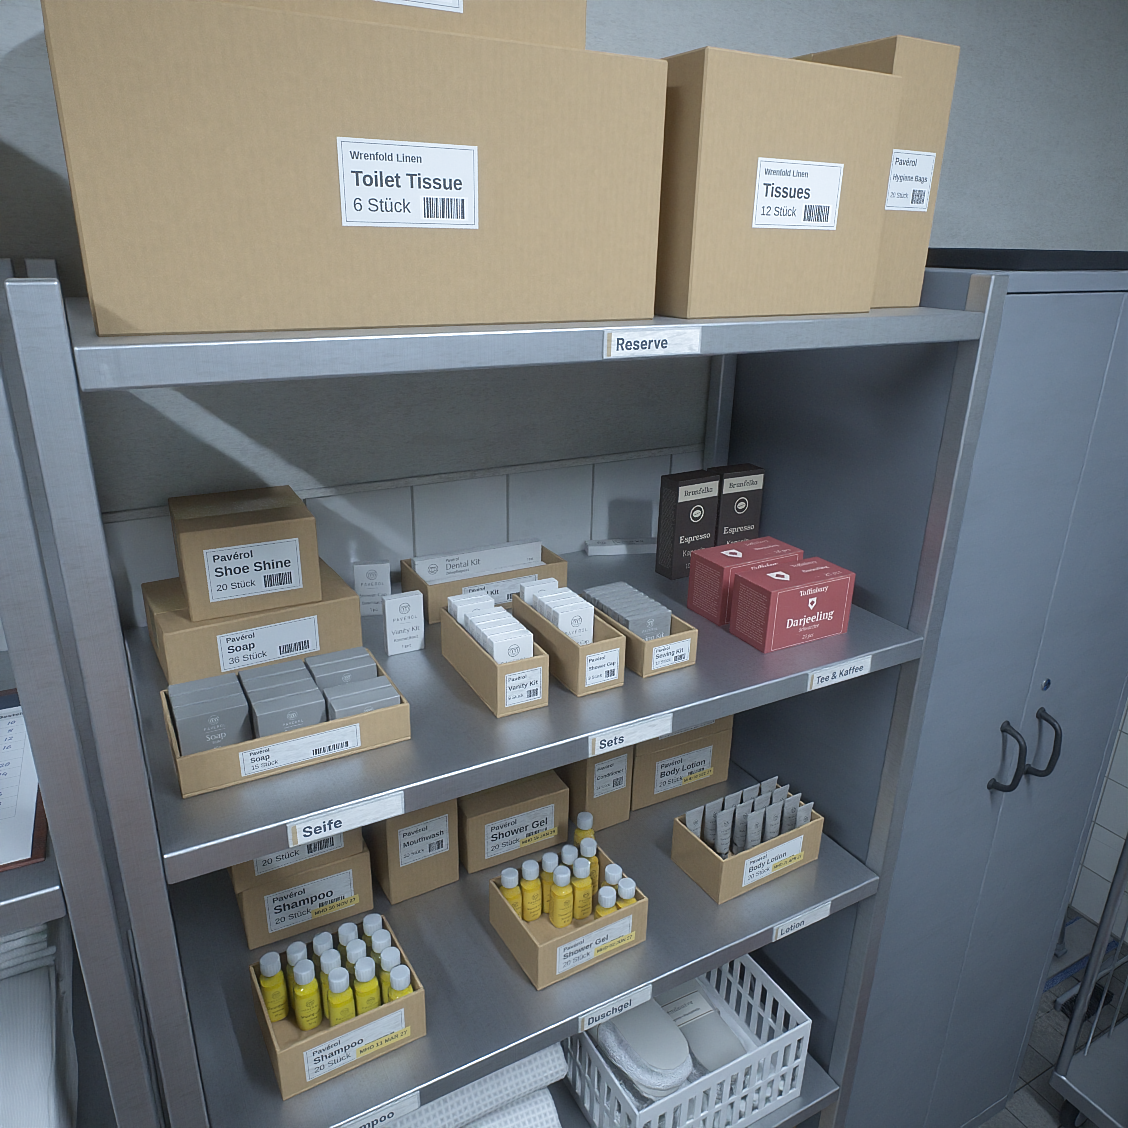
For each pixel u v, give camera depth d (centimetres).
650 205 75.4
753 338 80.8
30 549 57.1
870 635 109.7
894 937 142.8
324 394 111.1
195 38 56.3
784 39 127.1
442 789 80.0
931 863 140.9
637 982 104.7
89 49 53.9
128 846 67.0
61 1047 86.0
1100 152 169.0
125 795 65.6
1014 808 148.8
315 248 63.8
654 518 143.9
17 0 84.5
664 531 125.5
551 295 73.8
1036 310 108.9
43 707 60.7
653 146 73.8
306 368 62.0
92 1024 97.8
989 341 97.3
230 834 71.3
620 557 134.9
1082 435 122.7
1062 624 136.8
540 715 90.0
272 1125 87.1
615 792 130.4
